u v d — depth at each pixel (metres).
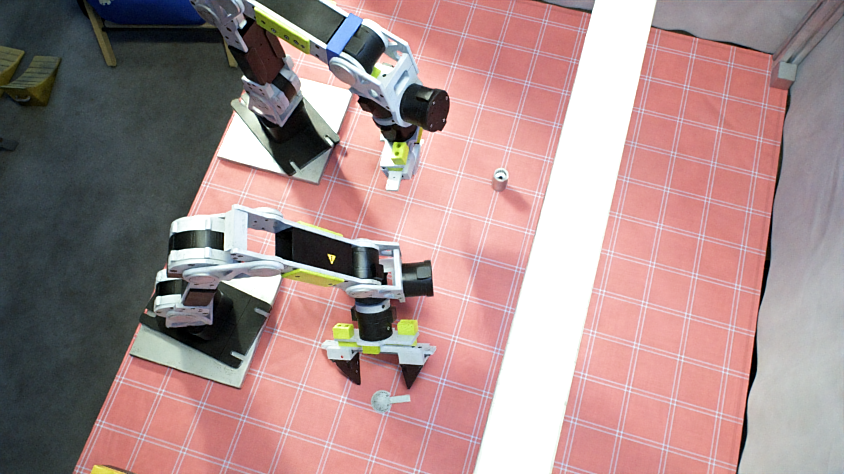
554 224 0.348
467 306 1.178
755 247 1.204
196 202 1.255
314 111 1.288
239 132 1.287
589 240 0.345
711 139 1.279
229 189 1.263
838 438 0.828
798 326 1.015
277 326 1.172
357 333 1.093
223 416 1.122
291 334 1.167
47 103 2.251
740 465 1.076
